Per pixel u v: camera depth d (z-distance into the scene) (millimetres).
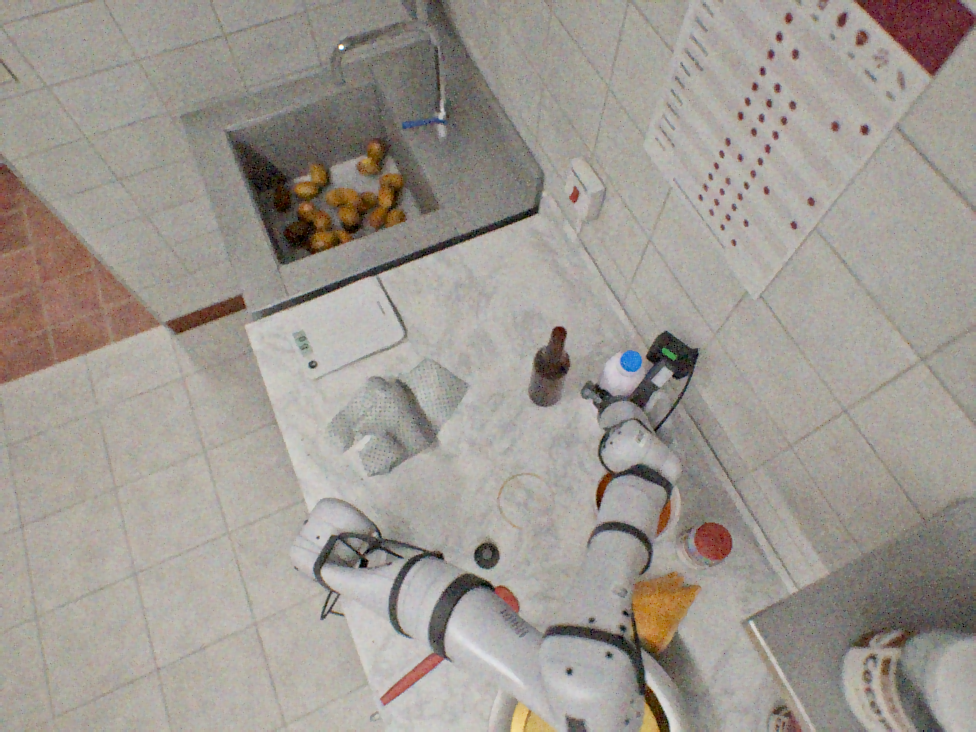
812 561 982
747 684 1062
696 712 1044
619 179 1078
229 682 1856
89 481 2091
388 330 1303
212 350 2291
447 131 1496
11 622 1913
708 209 872
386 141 1788
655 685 953
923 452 690
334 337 1295
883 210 618
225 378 2247
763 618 599
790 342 826
